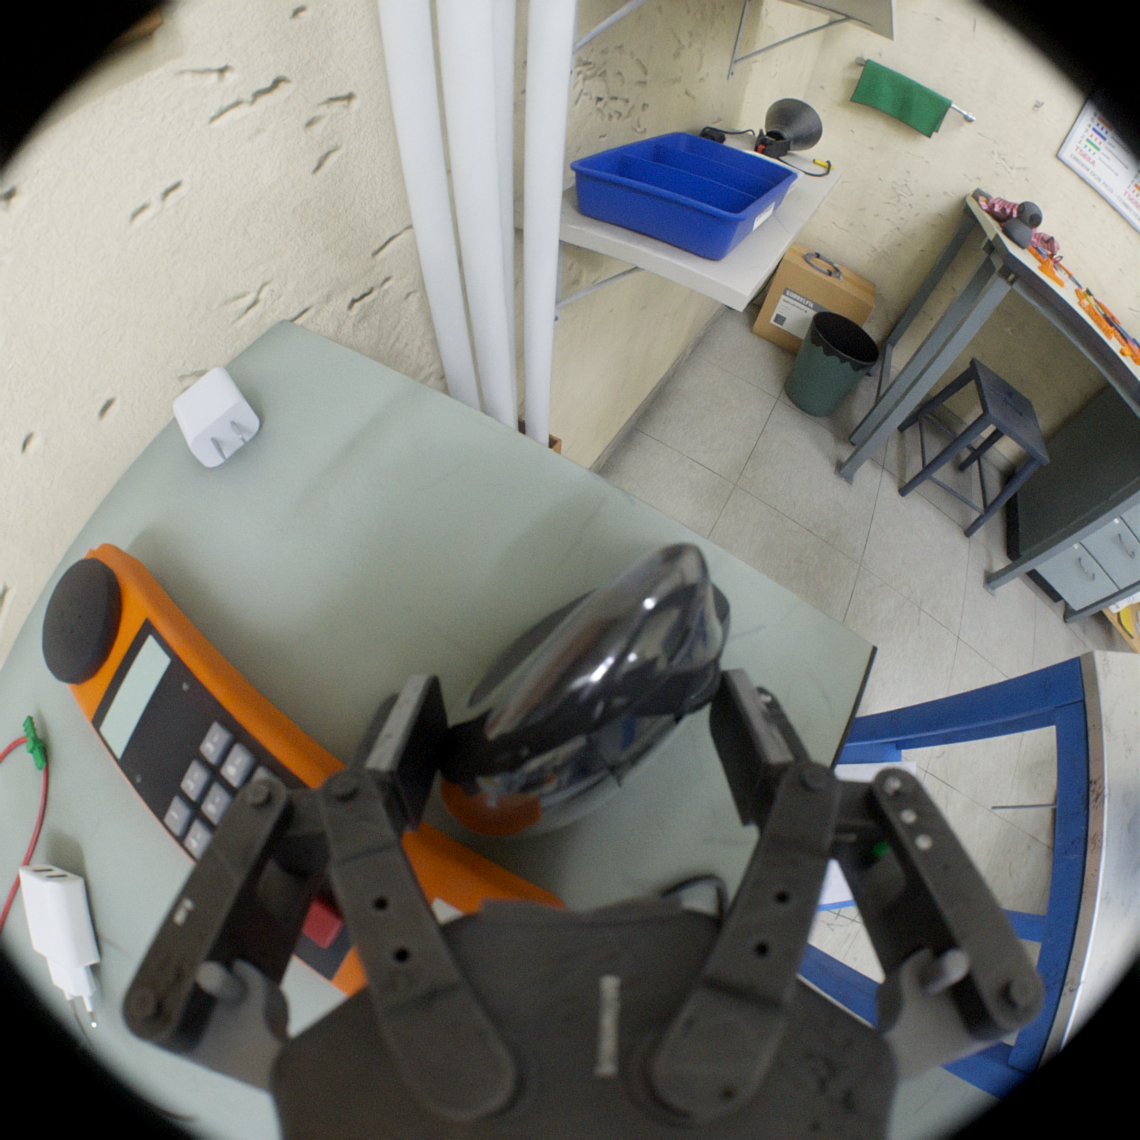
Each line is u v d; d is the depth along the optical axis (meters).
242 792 0.068
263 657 0.147
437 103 0.156
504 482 0.184
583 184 0.297
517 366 0.547
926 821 0.058
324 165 0.179
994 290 0.582
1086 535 0.757
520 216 0.333
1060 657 1.066
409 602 0.161
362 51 0.134
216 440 0.171
